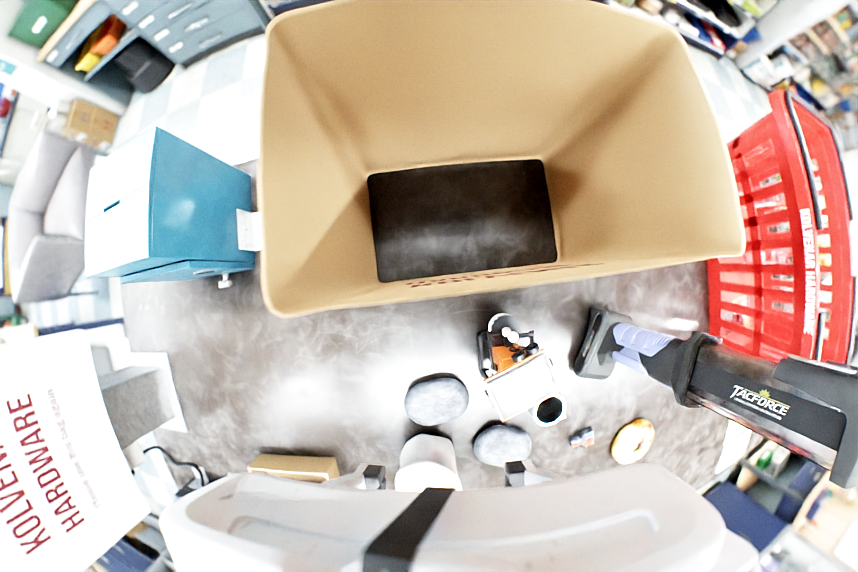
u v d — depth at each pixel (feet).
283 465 1.086
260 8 3.349
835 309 0.472
